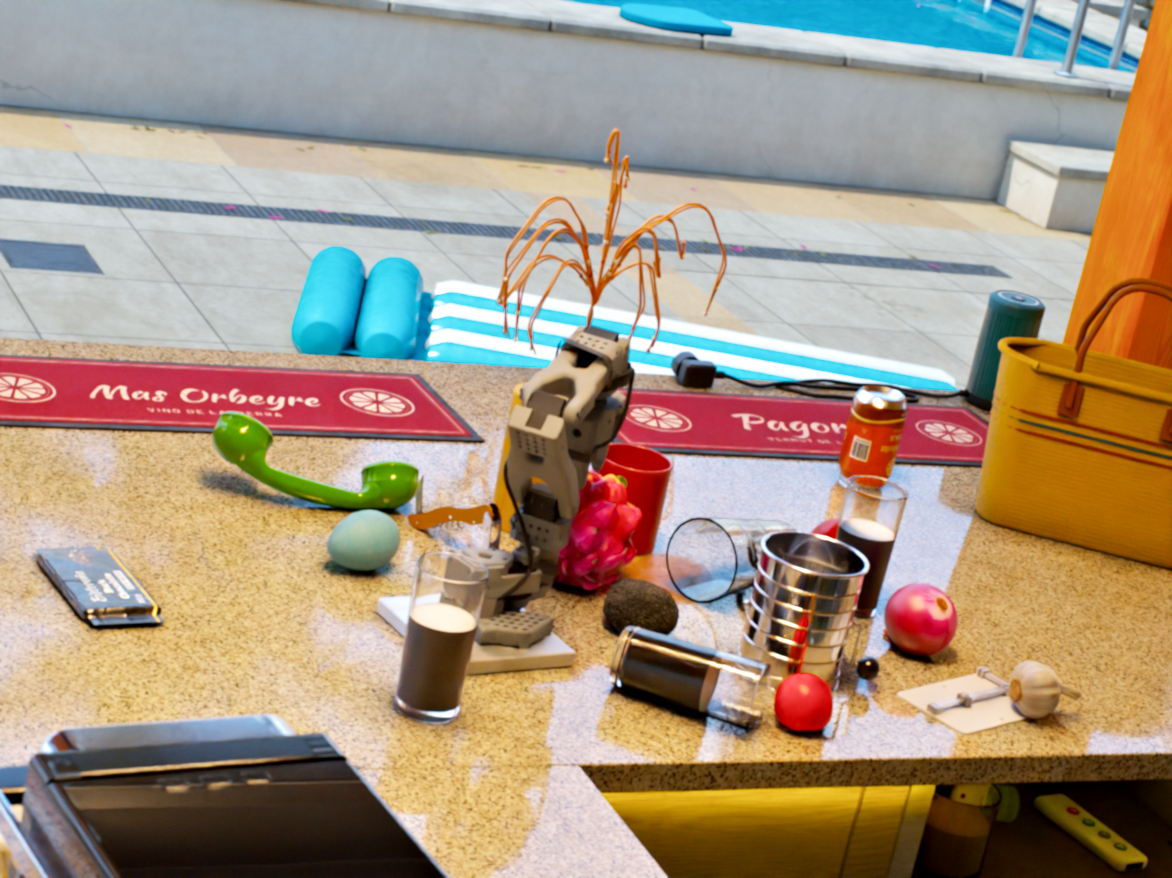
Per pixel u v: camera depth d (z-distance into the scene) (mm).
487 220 7598
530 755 2171
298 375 2985
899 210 8853
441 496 2714
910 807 2382
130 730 1400
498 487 2652
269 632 2302
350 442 2817
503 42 8329
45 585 2303
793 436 3137
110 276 6335
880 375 6471
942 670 2531
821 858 2365
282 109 8117
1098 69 9646
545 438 2266
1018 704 2447
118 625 2254
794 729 2315
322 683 2224
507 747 2177
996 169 9295
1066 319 7849
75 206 6867
